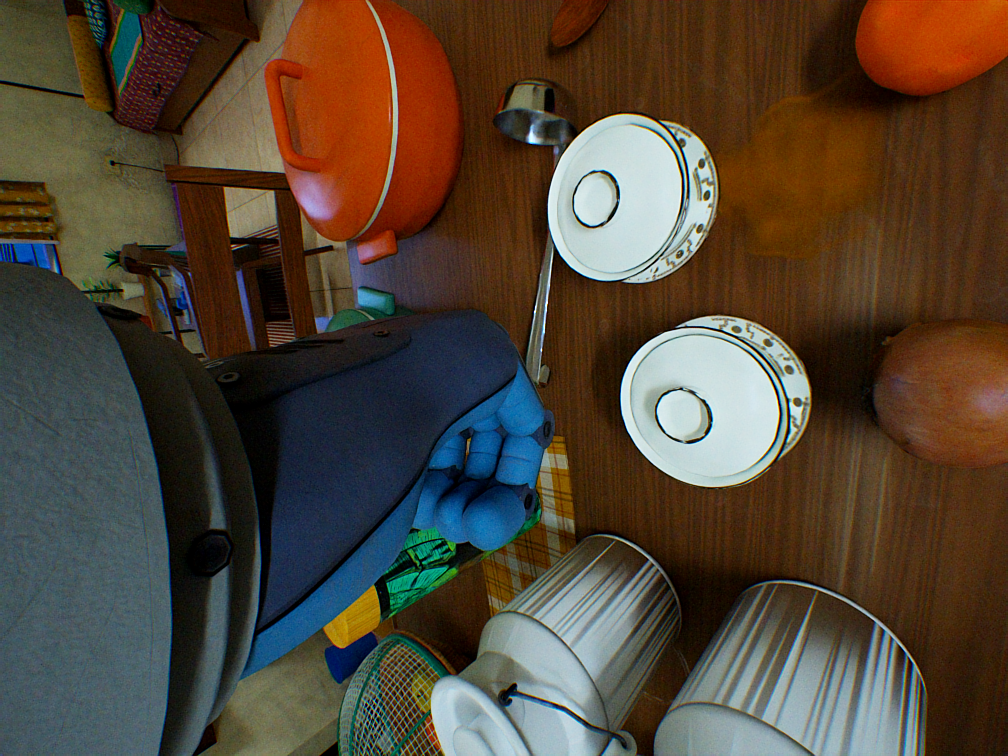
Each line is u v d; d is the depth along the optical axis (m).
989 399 0.197
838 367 0.293
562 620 0.336
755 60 0.293
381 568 0.066
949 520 0.270
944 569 0.276
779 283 0.307
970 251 0.243
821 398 0.303
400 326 0.098
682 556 0.398
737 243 0.321
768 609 0.309
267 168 2.650
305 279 0.992
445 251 0.541
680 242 0.332
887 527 0.292
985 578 0.264
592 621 0.341
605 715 0.306
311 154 0.462
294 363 0.070
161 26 2.237
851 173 0.270
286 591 0.052
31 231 3.266
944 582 0.277
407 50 0.400
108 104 3.175
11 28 3.219
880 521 0.294
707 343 0.284
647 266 0.300
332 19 0.400
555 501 0.490
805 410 0.290
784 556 0.339
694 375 0.286
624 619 0.353
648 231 0.294
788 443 0.300
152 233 3.889
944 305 0.254
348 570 0.060
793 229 0.296
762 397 0.267
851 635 0.282
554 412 0.470
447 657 0.633
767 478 0.337
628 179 0.291
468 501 0.133
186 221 0.845
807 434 0.313
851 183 0.271
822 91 0.272
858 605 0.306
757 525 0.348
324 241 2.334
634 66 0.347
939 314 0.256
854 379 0.289
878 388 0.235
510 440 0.140
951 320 0.223
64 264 3.519
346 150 0.422
